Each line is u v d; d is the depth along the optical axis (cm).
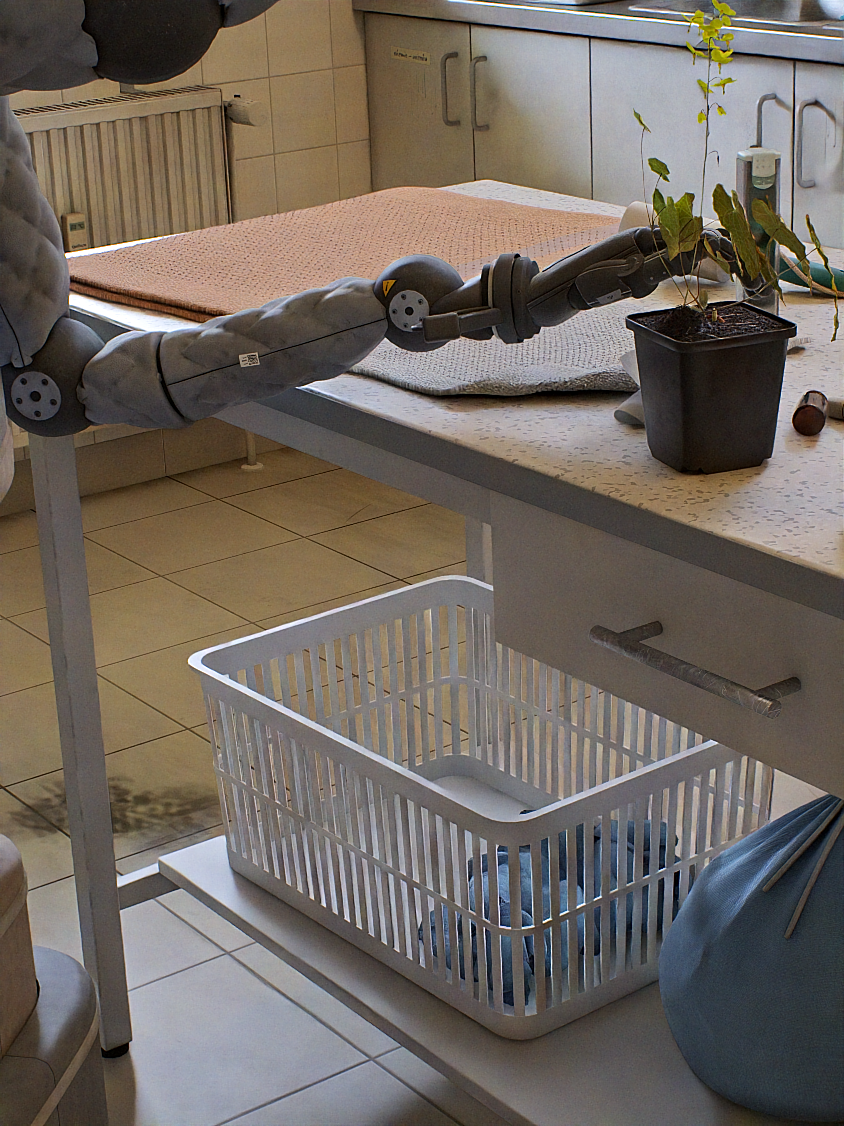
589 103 397.2
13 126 167.0
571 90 400.3
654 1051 204.3
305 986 259.8
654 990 214.2
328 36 443.6
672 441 149.3
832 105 350.4
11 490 427.0
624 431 158.9
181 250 219.2
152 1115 236.4
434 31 428.8
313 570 392.0
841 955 184.8
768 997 186.7
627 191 394.4
